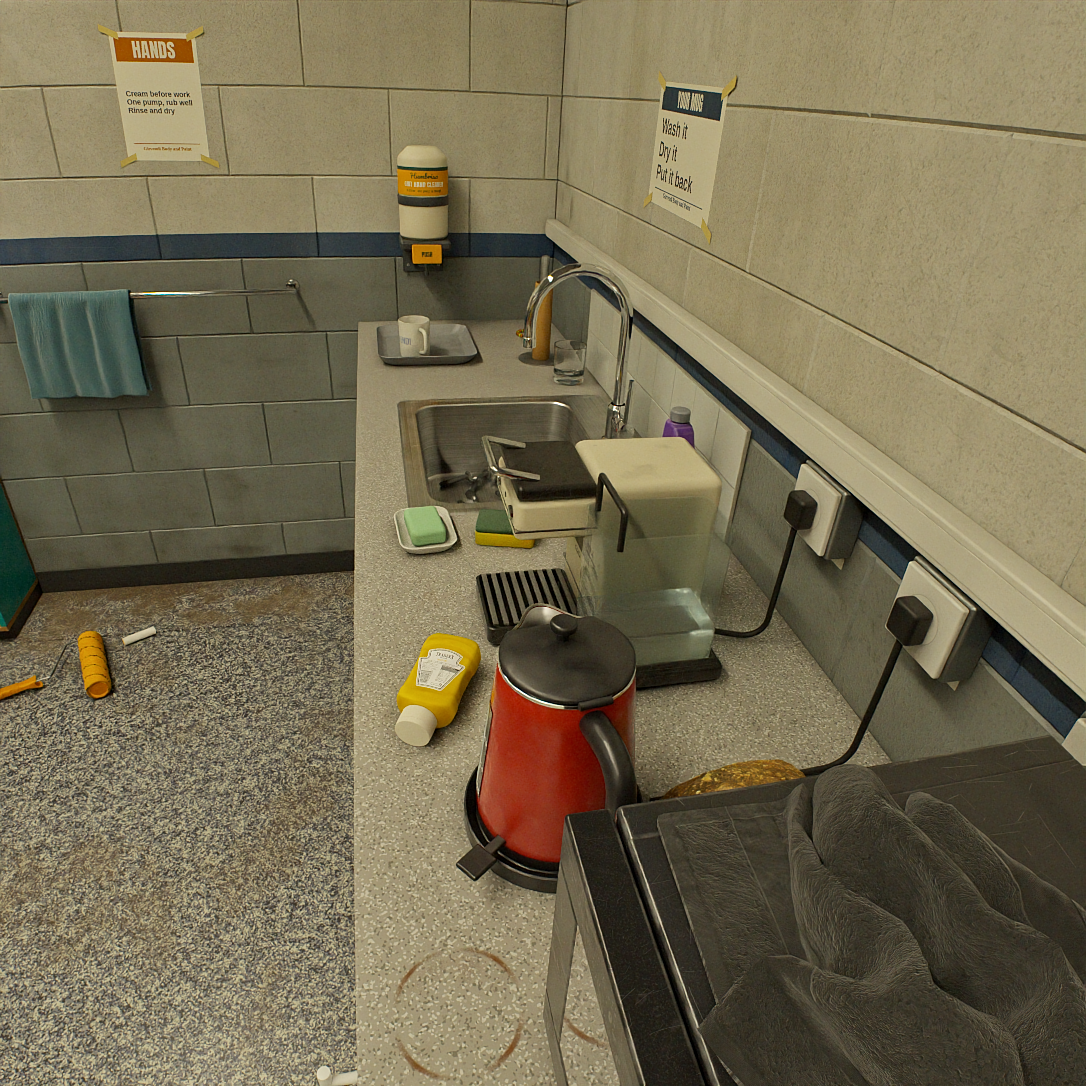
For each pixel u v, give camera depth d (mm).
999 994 311
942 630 671
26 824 1699
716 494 890
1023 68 575
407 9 1802
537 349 1942
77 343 1992
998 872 363
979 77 621
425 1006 576
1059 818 430
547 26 1886
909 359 755
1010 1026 290
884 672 732
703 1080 308
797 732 854
